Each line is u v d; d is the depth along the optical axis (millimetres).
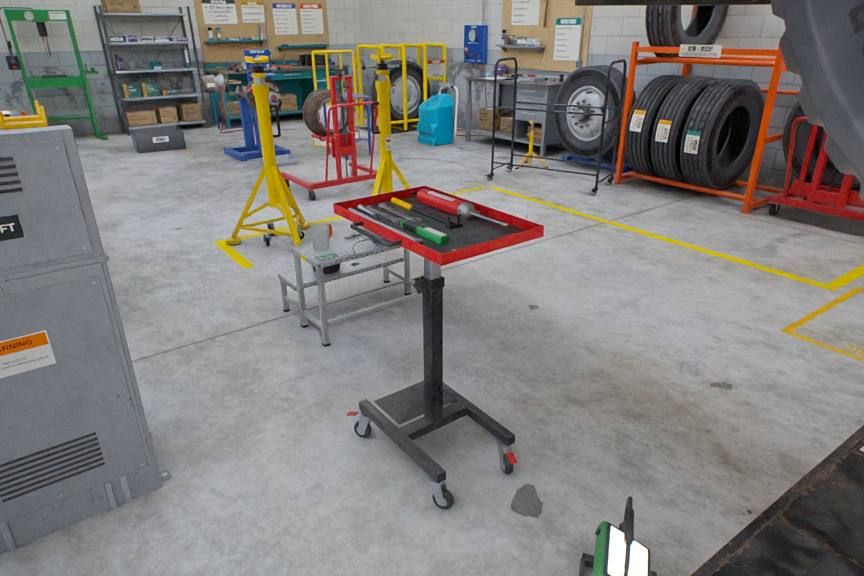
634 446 2501
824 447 2492
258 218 5452
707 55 5351
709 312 3627
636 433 2579
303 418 2698
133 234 5068
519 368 3065
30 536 2078
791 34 673
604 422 2650
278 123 4554
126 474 2204
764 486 2288
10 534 2029
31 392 1921
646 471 2364
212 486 2312
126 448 2171
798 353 3180
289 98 10712
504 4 8428
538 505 2203
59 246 1831
